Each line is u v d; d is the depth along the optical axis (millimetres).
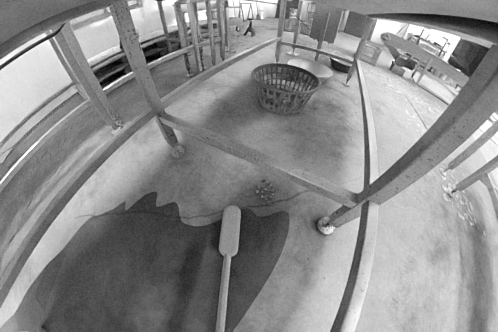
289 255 461
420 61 1484
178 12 807
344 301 190
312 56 1682
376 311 313
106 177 625
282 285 404
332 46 2252
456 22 79
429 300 277
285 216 542
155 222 517
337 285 389
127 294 354
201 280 411
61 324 218
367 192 298
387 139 800
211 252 467
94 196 561
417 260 385
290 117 879
